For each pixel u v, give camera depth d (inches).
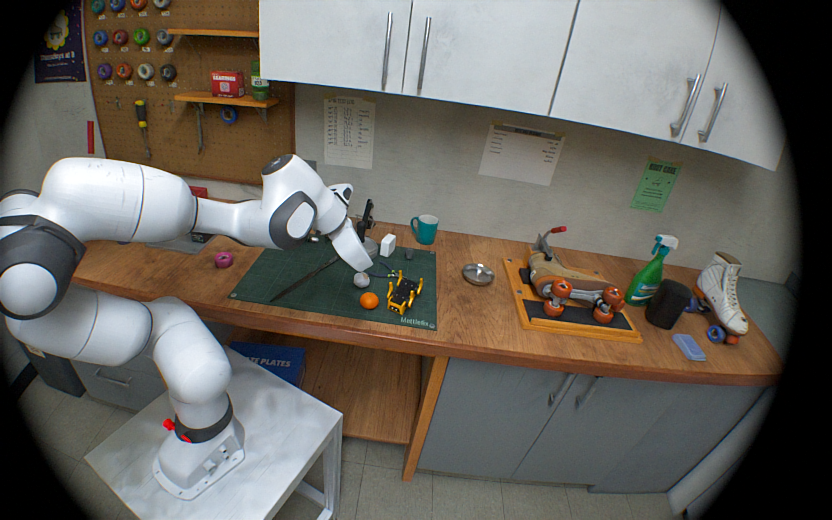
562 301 40.30
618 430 46.39
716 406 43.22
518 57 34.24
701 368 36.75
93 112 53.71
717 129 34.96
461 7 32.49
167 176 18.69
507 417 46.49
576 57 33.56
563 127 48.71
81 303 17.63
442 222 58.18
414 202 56.85
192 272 42.00
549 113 36.90
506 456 51.55
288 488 29.47
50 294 13.73
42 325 15.68
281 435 33.41
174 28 45.54
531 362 36.65
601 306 40.34
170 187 18.43
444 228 58.71
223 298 38.82
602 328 39.10
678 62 32.29
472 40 33.92
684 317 44.96
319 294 41.13
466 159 52.52
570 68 34.16
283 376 57.52
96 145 56.81
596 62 33.54
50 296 13.77
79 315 17.31
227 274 42.51
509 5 31.93
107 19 45.03
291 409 35.99
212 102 46.24
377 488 55.67
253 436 32.89
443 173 53.95
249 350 61.19
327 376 65.54
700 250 55.82
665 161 49.15
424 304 41.69
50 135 56.44
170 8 44.16
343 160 54.31
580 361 36.55
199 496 27.36
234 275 42.51
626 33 31.76
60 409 56.99
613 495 56.67
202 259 44.47
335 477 41.79
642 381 40.99
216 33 41.65
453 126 50.28
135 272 40.56
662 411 43.72
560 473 53.24
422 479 57.71
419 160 53.29
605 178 51.70
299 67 36.75
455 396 45.13
